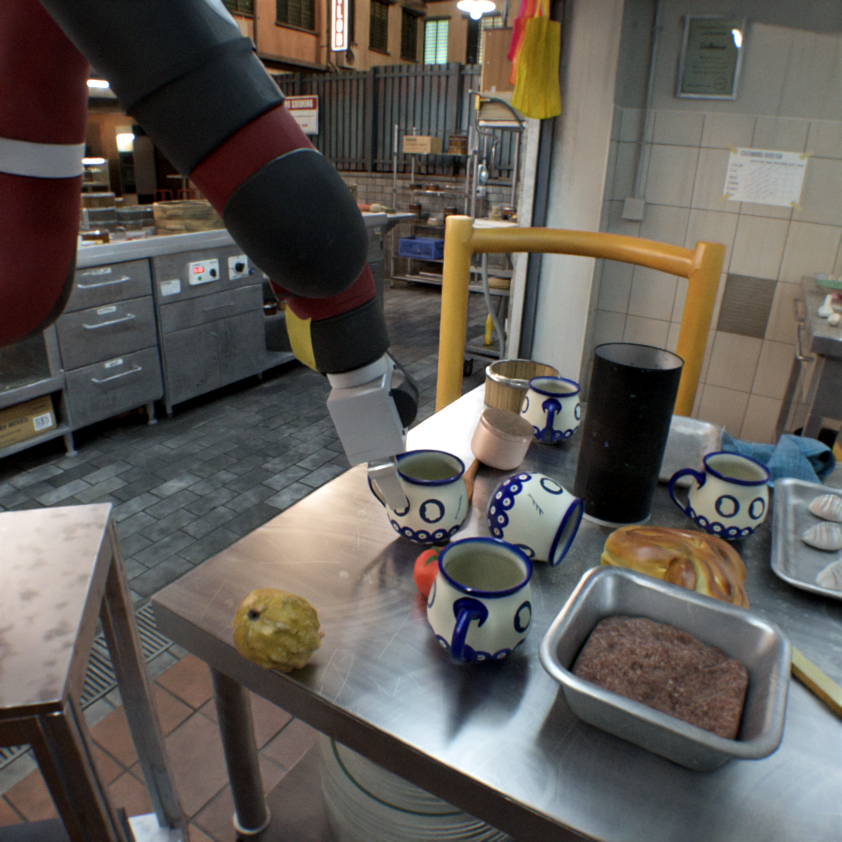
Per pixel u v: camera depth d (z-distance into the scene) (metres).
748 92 2.256
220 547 2.031
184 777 1.243
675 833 0.373
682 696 0.454
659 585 0.518
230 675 0.540
